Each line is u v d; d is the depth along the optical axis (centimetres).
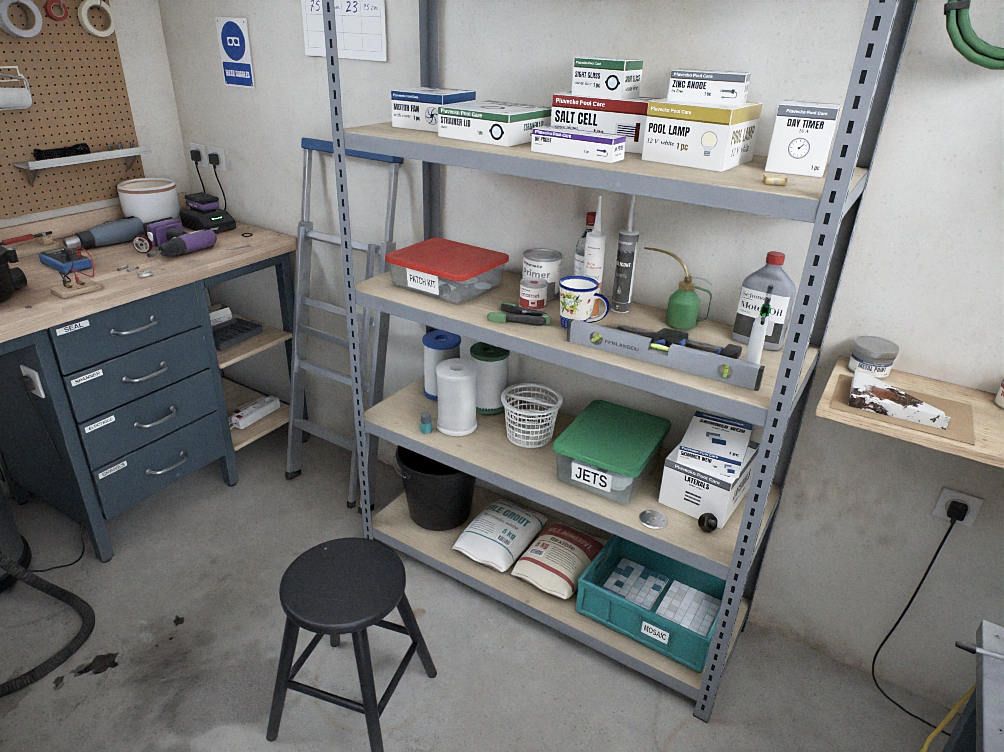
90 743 169.0
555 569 203.7
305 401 282.6
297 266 236.3
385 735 173.2
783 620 203.2
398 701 181.9
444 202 212.7
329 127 226.6
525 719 178.4
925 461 164.4
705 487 167.0
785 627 203.7
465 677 189.2
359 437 213.2
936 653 181.2
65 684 183.4
